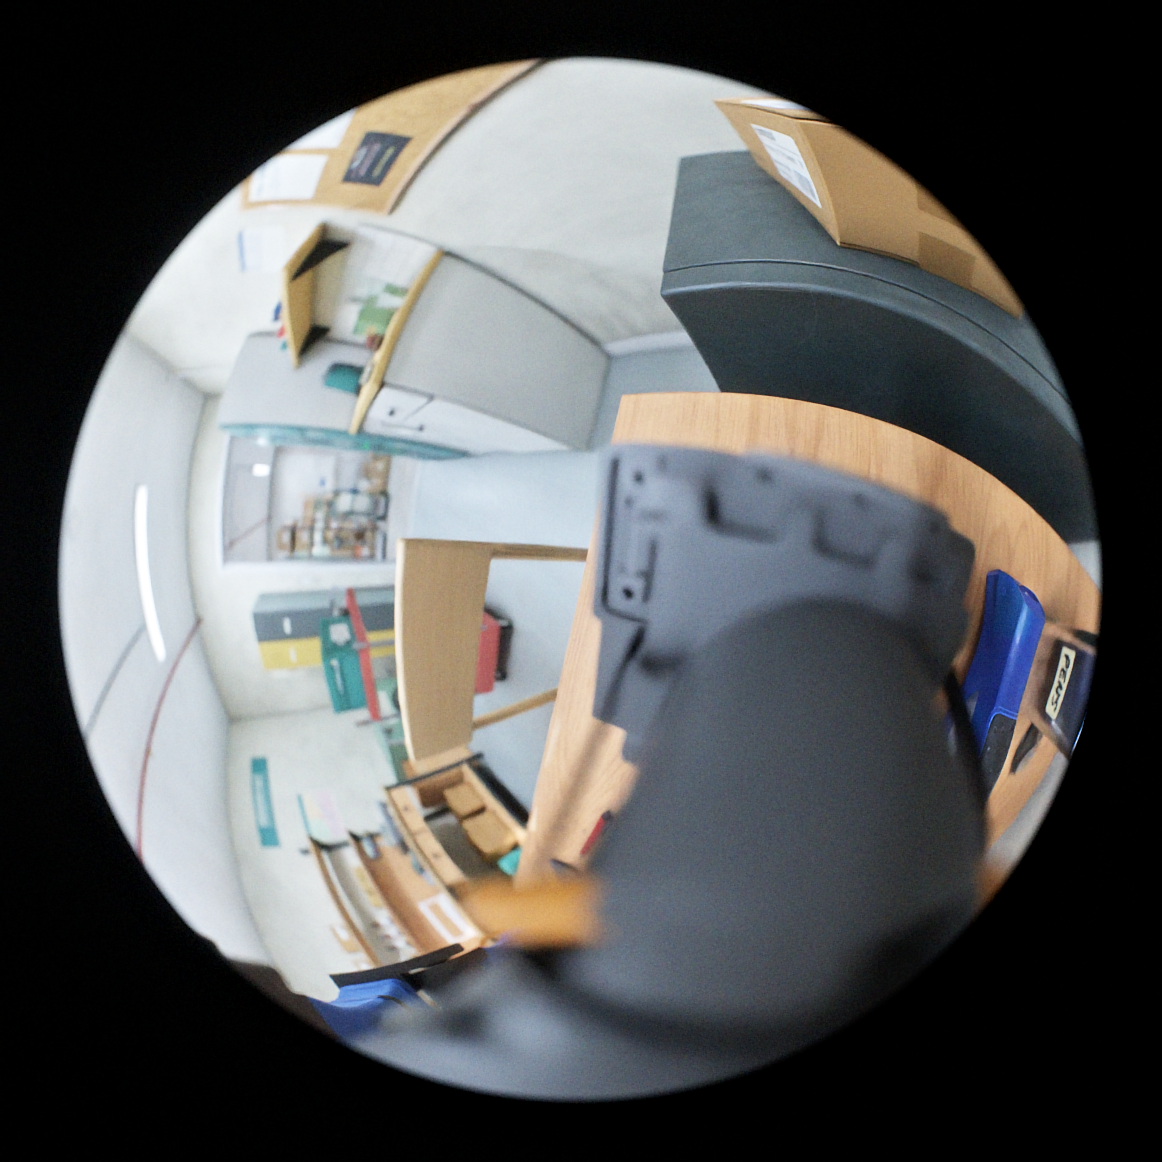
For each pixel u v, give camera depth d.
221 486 0.962
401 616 0.299
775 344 0.125
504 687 1.650
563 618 1.292
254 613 1.294
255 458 2.314
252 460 2.198
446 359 0.595
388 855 1.125
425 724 0.370
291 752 1.483
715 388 0.782
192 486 0.645
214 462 0.812
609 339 0.914
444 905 0.798
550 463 1.316
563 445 1.042
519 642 1.518
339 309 0.502
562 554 0.496
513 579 1.528
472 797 1.655
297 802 1.061
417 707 0.351
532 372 0.815
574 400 0.995
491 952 0.079
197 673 0.736
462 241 0.354
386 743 1.631
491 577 1.675
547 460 1.329
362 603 2.184
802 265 0.053
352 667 0.904
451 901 0.712
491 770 1.904
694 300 0.115
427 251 0.358
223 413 0.387
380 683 2.265
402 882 0.950
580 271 0.522
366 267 0.330
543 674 1.402
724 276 0.088
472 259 0.447
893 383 0.078
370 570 2.525
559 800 0.286
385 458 3.718
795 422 0.129
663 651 0.056
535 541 1.399
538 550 0.455
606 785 0.238
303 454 4.044
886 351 0.059
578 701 0.258
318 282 0.281
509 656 1.590
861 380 0.102
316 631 1.825
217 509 0.983
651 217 0.257
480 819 1.471
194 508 0.729
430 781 1.675
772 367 0.154
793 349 0.120
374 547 4.104
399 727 1.855
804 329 0.094
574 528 1.230
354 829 1.199
